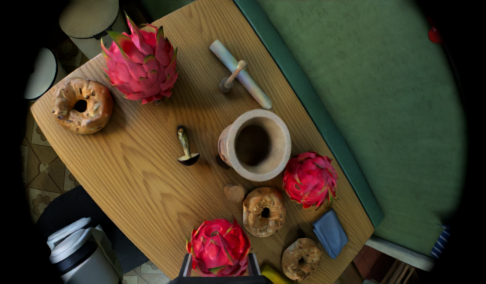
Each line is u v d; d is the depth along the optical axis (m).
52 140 0.260
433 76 0.217
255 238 0.364
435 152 0.275
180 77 0.324
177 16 0.323
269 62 0.379
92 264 0.397
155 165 0.310
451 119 0.225
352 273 1.502
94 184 0.280
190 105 0.329
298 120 0.399
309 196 0.310
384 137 0.345
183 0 0.592
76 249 0.390
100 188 0.282
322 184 0.308
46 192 0.851
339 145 0.433
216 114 0.344
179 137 0.310
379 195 0.455
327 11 0.280
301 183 0.311
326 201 0.419
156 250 0.307
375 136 0.361
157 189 0.310
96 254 0.423
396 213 0.441
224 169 0.347
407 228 0.436
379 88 0.295
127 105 0.297
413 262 0.462
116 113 0.292
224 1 0.351
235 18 0.358
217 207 0.342
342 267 0.436
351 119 0.385
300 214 0.397
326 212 0.417
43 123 0.255
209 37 0.341
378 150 0.376
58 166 0.878
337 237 0.417
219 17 0.348
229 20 0.354
